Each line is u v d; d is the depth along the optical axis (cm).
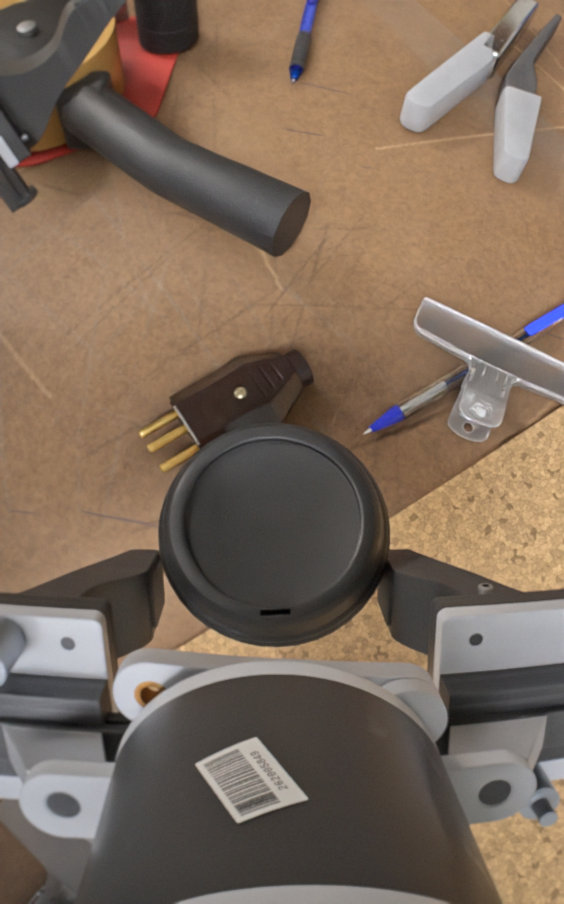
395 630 18.1
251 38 42.1
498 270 36.5
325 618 17.0
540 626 13.0
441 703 10.4
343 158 38.3
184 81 39.3
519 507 30.3
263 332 32.5
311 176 37.3
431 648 13.4
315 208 36.3
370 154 38.8
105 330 31.1
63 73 23.4
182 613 26.2
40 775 8.7
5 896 19.8
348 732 8.2
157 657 9.9
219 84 39.6
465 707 12.1
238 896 5.1
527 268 37.0
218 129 37.9
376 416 31.6
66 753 9.7
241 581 16.8
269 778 6.8
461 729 11.7
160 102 37.9
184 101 38.5
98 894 5.6
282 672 9.3
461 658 12.8
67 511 27.1
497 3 48.7
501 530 29.7
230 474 18.2
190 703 8.6
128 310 31.7
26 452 27.8
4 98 22.5
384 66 42.7
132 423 29.3
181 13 37.3
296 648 26.0
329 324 33.3
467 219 37.8
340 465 18.6
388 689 10.4
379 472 30.4
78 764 9.1
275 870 5.4
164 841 5.9
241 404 28.7
